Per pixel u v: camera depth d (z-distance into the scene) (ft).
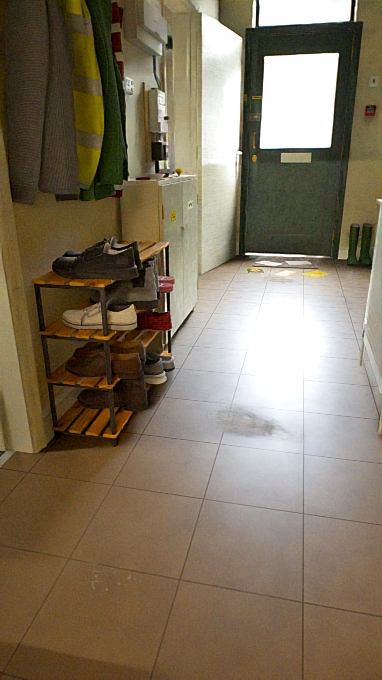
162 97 8.376
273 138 14.799
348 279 12.967
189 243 9.084
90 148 5.266
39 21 4.048
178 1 10.280
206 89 11.916
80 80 5.034
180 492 4.732
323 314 10.081
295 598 3.579
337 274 13.527
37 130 4.298
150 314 6.751
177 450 5.415
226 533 4.210
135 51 7.511
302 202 15.271
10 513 4.458
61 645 3.237
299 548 4.041
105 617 3.437
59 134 4.485
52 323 5.379
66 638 3.285
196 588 3.669
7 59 4.137
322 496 4.663
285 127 14.608
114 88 5.484
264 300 11.092
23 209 4.804
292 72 14.016
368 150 14.275
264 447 5.462
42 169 4.573
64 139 4.519
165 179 7.407
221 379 7.147
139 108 7.897
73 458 5.278
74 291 6.073
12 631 3.334
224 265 14.728
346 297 11.298
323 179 14.877
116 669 3.082
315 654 3.169
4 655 3.170
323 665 3.098
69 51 4.464
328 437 5.648
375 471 5.028
